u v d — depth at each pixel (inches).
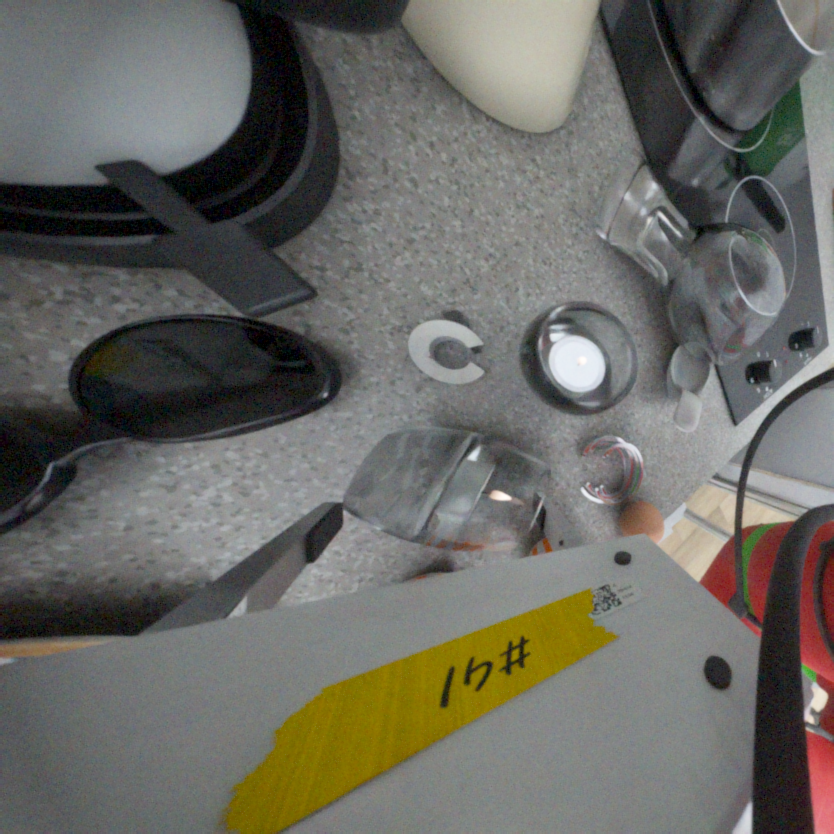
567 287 8.02
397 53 5.44
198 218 3.71
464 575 2.60
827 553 6.35
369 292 5.73
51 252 3.66
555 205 7.50
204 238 3.75
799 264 14.54
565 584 2.76
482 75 5.54
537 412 8.09
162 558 4.78
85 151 3.14
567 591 2.67
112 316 4.19
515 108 6.16
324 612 1.97
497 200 6.74
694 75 8.85
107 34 2.78
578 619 2.35
